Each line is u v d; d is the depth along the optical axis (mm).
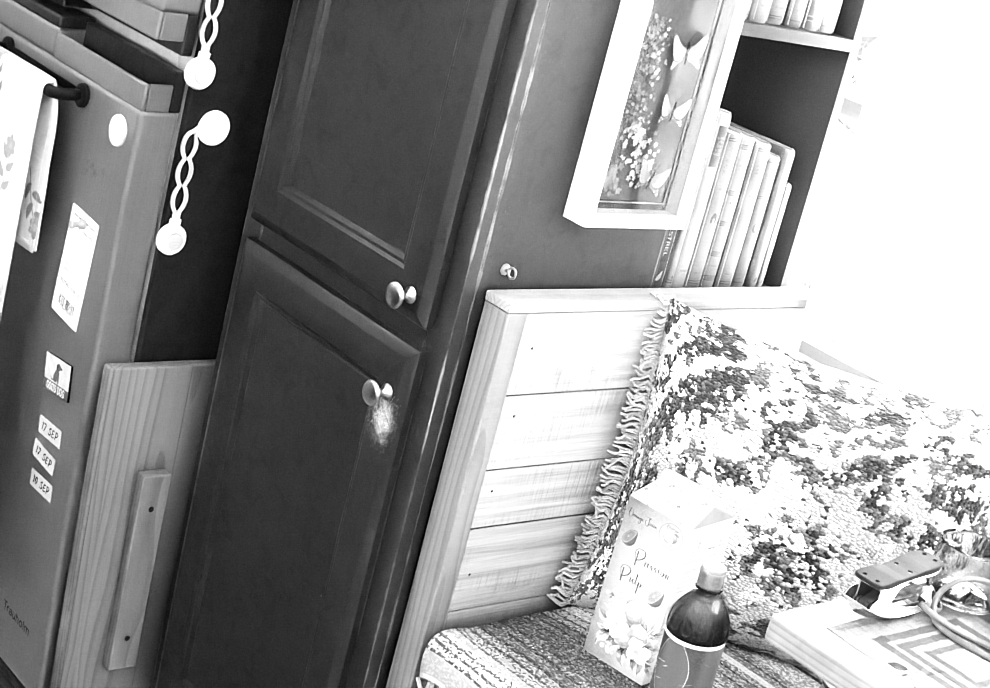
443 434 1990
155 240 2239
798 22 2127
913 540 2025
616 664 1986
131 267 2214
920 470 2005
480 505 2009
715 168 2130
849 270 2202
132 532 2322
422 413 1977
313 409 2111
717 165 2133
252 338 2197
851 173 2171
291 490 2149
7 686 2546
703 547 1941
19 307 2384
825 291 2228
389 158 1992
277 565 2176
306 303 2102
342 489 2072
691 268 2179
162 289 2258
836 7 2168
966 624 1757
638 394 2100
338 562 2068
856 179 2178
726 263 2215
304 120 2111
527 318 1937
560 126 1918
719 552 1975
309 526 2124
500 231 1922
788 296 2242
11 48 2381
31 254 2354
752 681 2038
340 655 2077
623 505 2096
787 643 1661
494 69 1863
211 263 2293
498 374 1939
